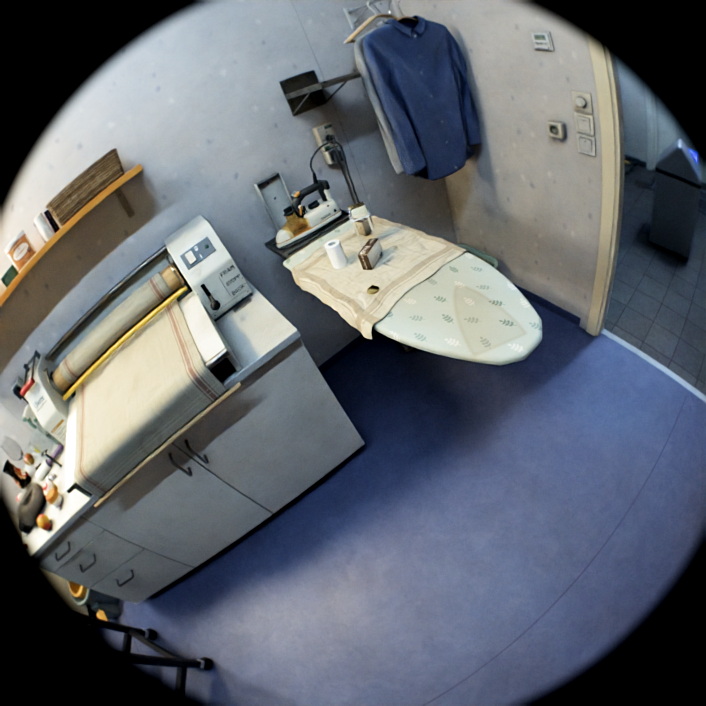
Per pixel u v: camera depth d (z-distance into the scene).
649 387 1.255
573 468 1.186
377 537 1.266
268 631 1.059
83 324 1.011
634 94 2.048
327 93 1.174
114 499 0.843
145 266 1.062
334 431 1.306
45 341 0.953
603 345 1.500
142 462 0.792
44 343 0.953
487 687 0.707
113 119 0.755
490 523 1.168
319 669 0.907
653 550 0.806
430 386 1.686
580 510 1.062
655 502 0.928
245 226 1.308
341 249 0.948
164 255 1.116
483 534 1.148
